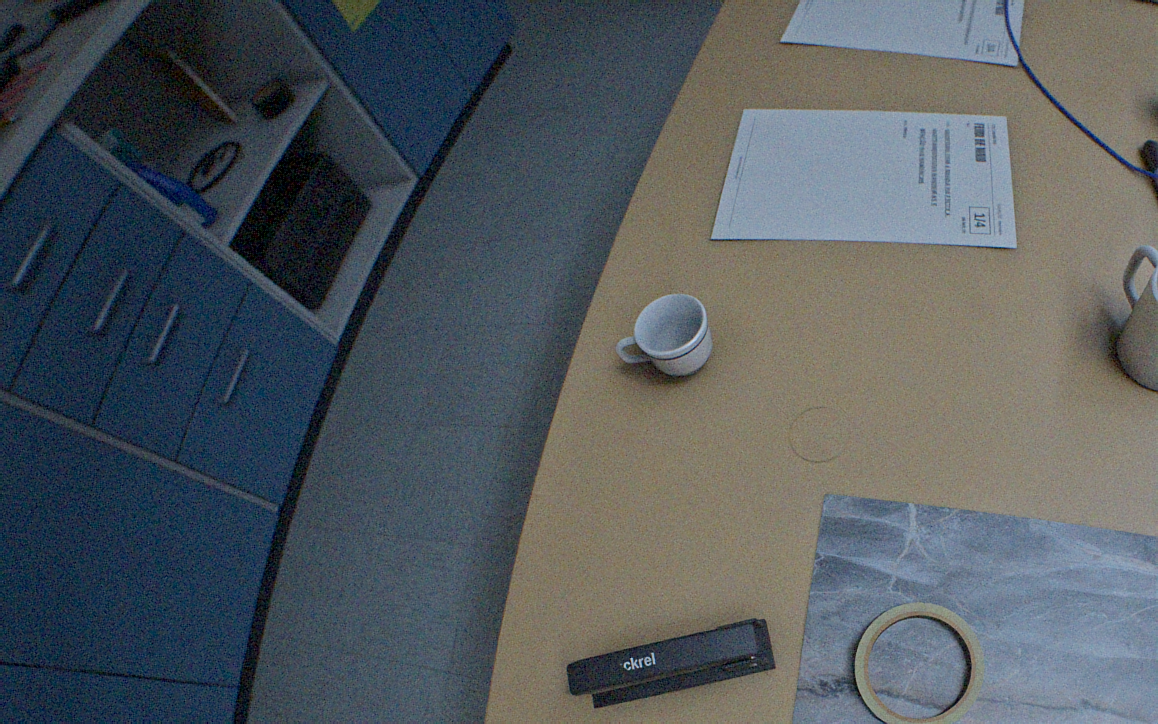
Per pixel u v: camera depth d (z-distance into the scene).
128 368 0.754
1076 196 0.556
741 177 0.553
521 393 1.341
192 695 0.974
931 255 0.537
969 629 0.455
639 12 1.667
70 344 0.642
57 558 0.675
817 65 0.598
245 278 0.958
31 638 0.639
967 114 0.580
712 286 0.529
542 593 0.471
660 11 1.664
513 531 1.272
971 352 0.515
